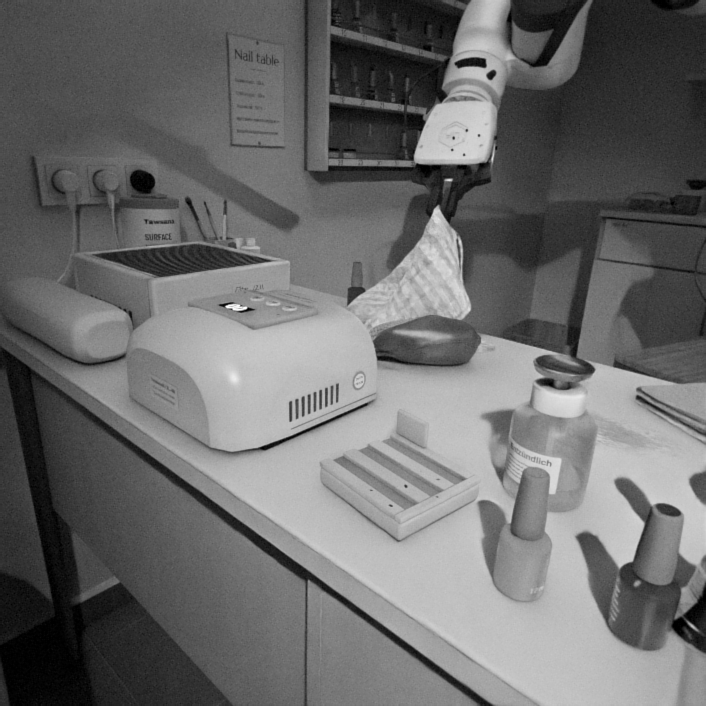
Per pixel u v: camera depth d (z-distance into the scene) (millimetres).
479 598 333
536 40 724
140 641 1204
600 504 429
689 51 1959
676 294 1831
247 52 1179
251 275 803
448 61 797
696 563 369
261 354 486
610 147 2201
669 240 1810
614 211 1900
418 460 448
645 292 1893
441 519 405
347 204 1521
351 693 436
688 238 1772
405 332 676
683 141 2031
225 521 575
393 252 1723
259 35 1194
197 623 684
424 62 1574
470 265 2083
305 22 1267
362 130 1475
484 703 339
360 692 427
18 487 1060
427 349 674
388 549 372
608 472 474
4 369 990
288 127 1311
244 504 424
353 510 412
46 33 909
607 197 2250
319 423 534
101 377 635
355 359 555
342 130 1423
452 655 306
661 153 2087
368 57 1425
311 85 1297
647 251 1862
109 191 1006
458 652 302
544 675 285
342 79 1380
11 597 1105
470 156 724
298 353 509
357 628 411
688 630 305
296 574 505
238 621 606
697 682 284
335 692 451
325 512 409
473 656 296
